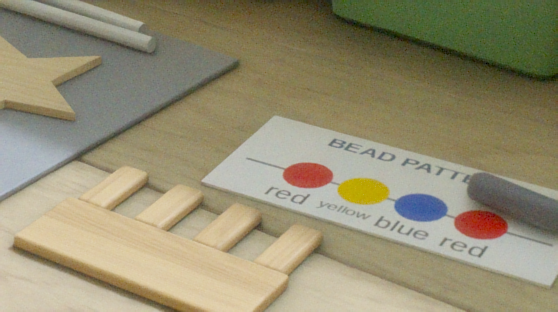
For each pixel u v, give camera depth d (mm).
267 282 460
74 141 549
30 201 515
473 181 506
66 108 565
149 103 577
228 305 449
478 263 477
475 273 474
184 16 663
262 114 575
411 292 464
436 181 525
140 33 623
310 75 607
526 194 495
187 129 564
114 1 679
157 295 457
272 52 628
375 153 544
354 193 518
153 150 549
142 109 573
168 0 680
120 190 513
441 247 486
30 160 536
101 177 530
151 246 479
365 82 601
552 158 543
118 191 512
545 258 480
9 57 607
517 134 560
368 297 462
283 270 468
